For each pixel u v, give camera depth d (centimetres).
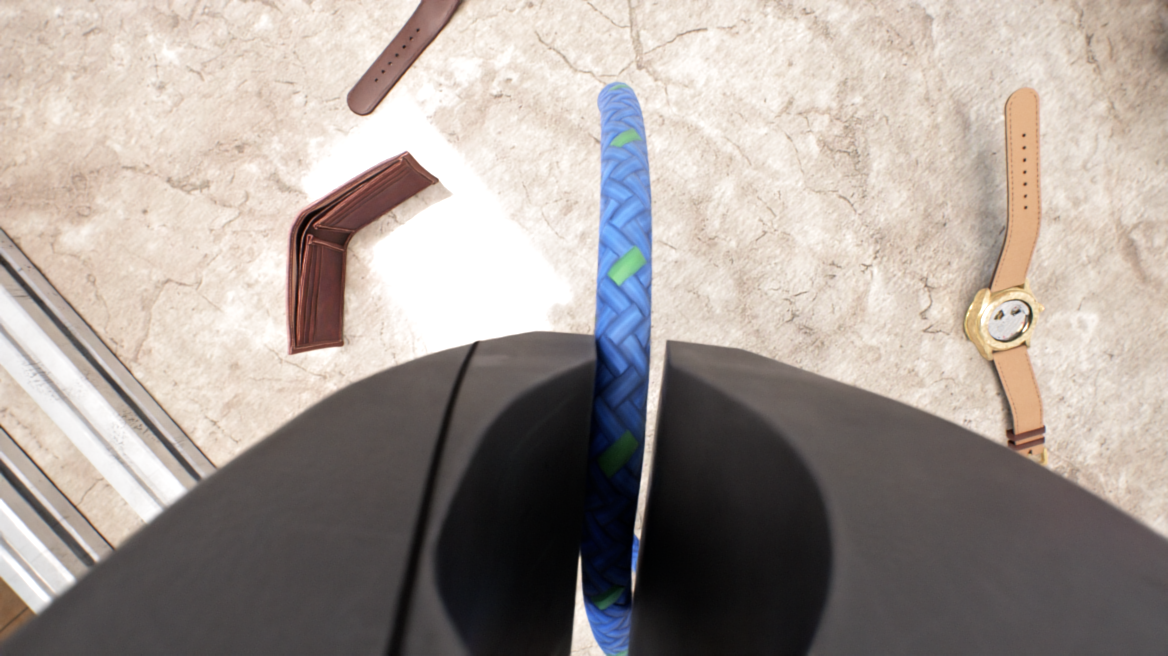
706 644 6.2
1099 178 32.3
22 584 28.6
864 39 31.4
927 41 31.5
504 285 31.5
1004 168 32.1
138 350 31.0
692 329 32.0
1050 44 31.8
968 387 32.8
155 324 31.0
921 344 32.5
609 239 9.6
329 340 29.8
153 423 30.1
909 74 31.6
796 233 31.9
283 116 30.6
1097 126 32.1
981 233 32.3
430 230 31.2
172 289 30.9
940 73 31.6
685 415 6.6
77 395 28.1
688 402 6.5
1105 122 32.1
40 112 30.1
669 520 7.1
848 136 31.7
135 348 31.0
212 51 30.3
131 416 29.0
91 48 30.0
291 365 31.4
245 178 30.7
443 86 30.8
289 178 30.8
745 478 5.3
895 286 32.3
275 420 31.5
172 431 30.6
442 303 31.5
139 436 28.5
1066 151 32.1
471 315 31.6
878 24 31.4
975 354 32.7
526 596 6.3
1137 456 33.4
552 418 5.9
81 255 30.6
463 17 30.6
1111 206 32.4
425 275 31.3
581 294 31.7
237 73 30.4
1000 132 32.0
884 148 31.8
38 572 29.1
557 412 6.0
